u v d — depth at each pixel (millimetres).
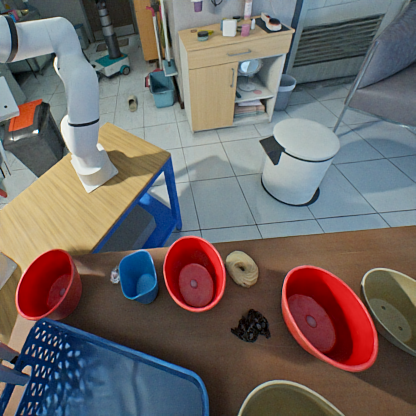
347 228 1045
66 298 378
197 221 1200
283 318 361
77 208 706
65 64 500
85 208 701
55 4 3765
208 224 1177
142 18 2580
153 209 1152
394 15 1625
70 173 831
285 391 272
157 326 389
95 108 527
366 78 1150
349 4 1575
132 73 2810
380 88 1148
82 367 362
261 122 1692
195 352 356
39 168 1589
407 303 340
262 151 1485
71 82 475
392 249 412
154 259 473
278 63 1402
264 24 1354
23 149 1436
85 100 498
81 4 3761
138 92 2407
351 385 305
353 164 1292
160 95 1992
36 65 3245
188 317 390
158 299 418
